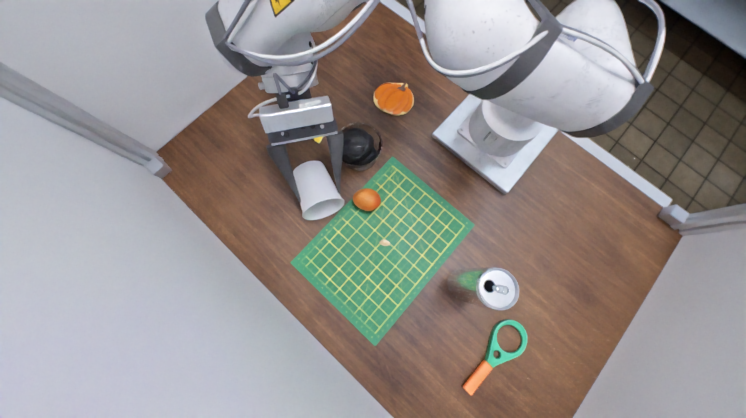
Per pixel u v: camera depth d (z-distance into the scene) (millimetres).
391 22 672
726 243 464
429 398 473
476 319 506
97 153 417
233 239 536
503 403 473
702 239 507
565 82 246
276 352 342
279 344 366
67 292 185
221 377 232
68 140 375
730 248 452
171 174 567
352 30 257
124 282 236
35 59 350
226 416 203
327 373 408
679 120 1546
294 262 524
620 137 1513
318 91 621
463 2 208
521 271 528
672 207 541
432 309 509
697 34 1702
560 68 235
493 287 374
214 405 203
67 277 195
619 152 1490
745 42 1407
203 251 426
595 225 553
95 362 161
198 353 235
